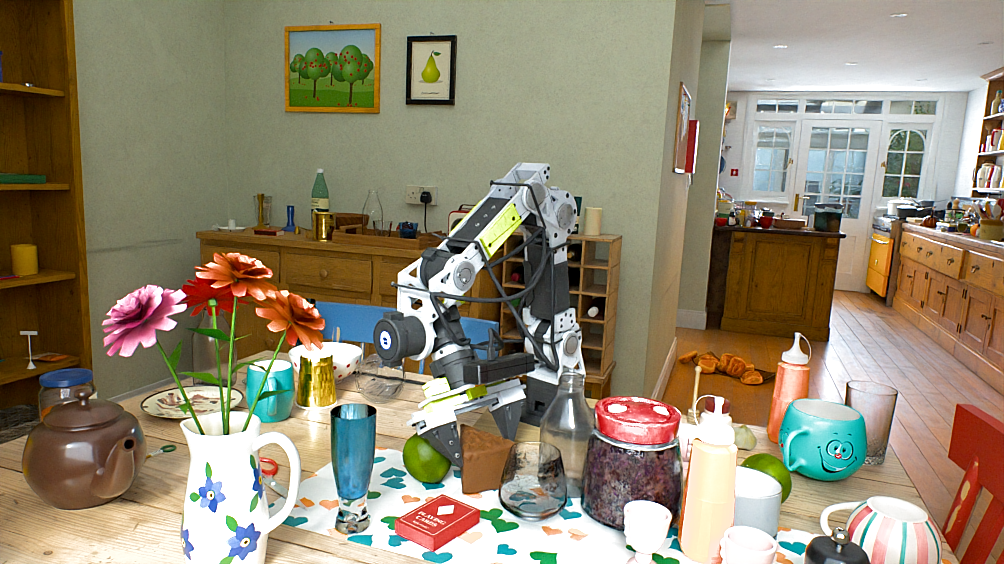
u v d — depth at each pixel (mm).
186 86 3157
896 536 758
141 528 817
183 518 707
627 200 2802
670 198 3242
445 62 2976
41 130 2407
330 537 816
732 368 4185
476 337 1468
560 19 2791
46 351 2552
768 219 5237
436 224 3108
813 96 7767
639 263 2821
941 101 7358
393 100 3095
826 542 540
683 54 3159
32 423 2341
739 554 698
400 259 2672
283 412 1169
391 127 3117
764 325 5394
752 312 5426
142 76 2922
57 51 2331
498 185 1070
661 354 3632
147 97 2957
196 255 3318
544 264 1009
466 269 954
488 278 2660
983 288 4523
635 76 2723
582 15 2759
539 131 2886
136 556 759
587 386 2663
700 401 3701
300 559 768
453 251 1018
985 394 4075
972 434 935
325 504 893
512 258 2702
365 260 2717
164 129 3061
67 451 817
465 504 871
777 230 5187
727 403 1049
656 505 782
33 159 2440
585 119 2814
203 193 3323
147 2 2910
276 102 3306
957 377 4424
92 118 2717
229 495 695
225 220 3485
